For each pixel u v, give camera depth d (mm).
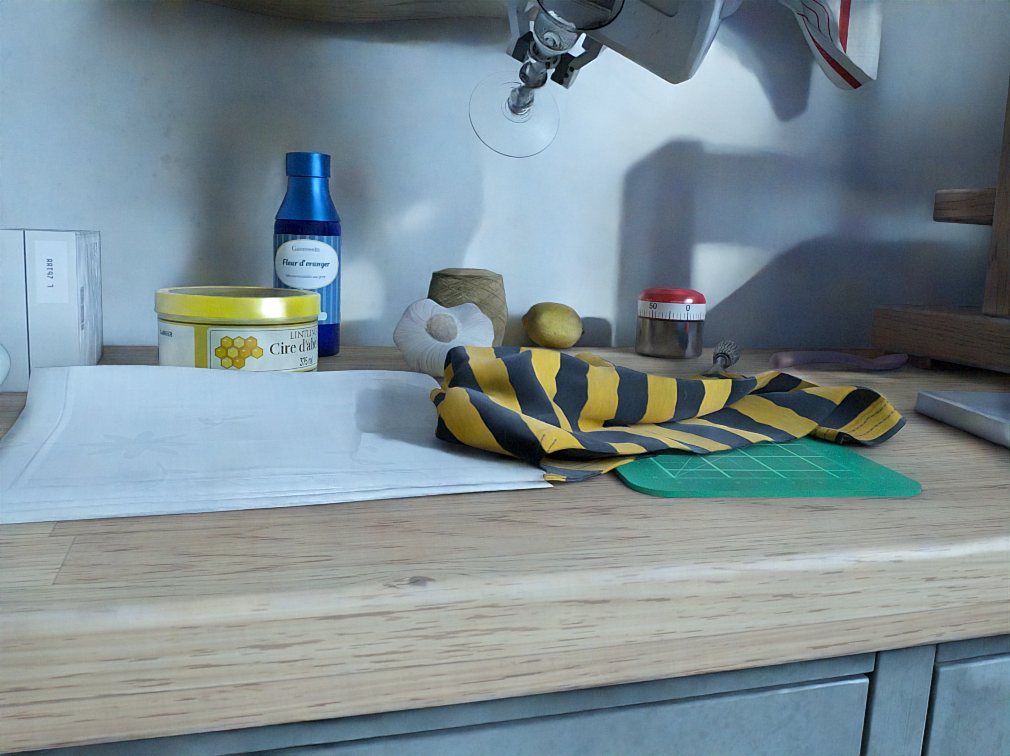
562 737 307
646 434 417
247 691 245
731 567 287
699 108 877
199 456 374
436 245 822
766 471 394
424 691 261
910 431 511
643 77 855
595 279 875
